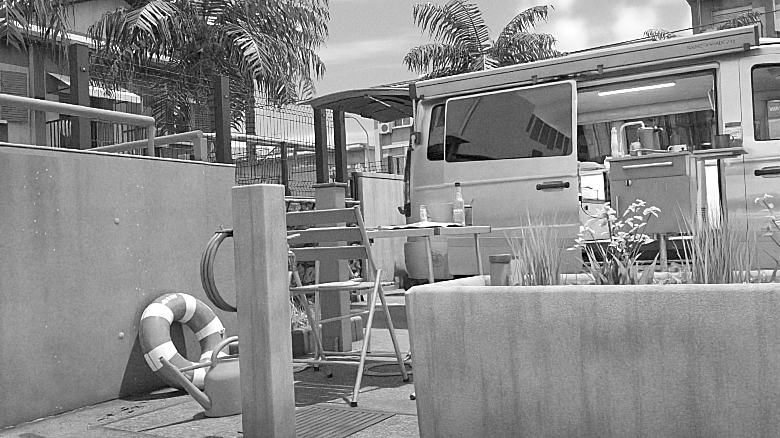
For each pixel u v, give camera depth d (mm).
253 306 2374
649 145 4607
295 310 4618
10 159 2845
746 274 1791
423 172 5735
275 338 2369
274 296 2376
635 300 1744
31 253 2906
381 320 5907
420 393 2067
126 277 3327
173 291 3580
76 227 3102
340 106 6881
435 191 5662
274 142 9083
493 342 1942
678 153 4085
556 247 2119
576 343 1824
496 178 5278
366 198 9077
